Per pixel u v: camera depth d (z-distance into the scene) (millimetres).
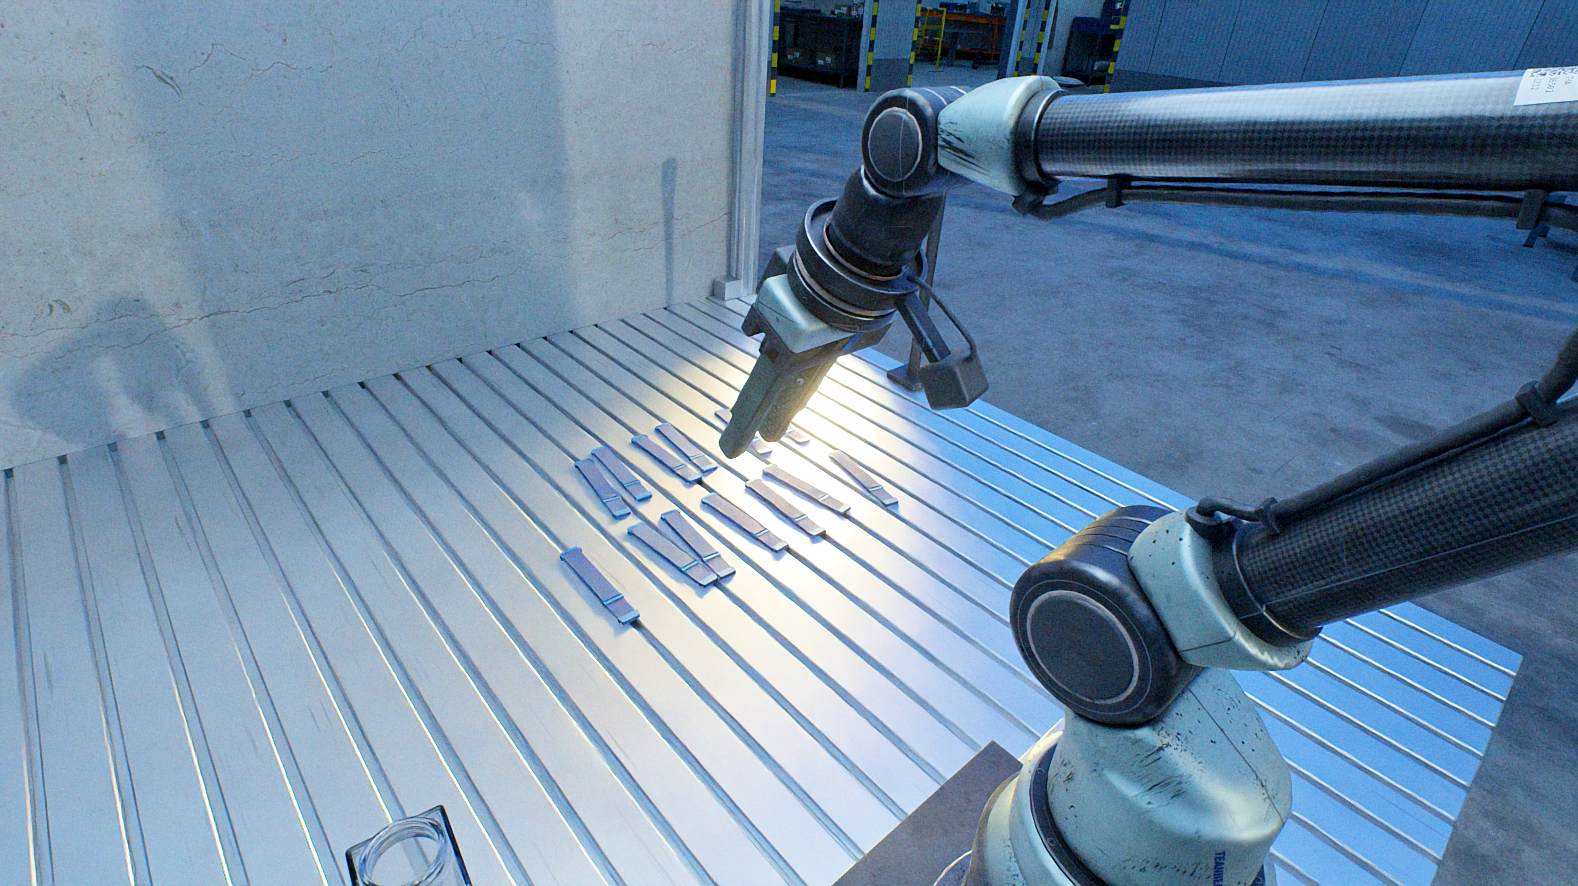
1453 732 715
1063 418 2852
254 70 943
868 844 590
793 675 728
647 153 1340
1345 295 4279
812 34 12089
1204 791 313
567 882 554
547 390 1182
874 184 364
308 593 786
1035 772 398
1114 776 329
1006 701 716
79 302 922
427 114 1088
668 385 1218
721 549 880
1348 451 2761
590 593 808
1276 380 3250
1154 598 303
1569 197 7141
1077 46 13596
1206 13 10543
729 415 1139
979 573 869
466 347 1264
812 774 639
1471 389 3287
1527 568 2230
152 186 924
